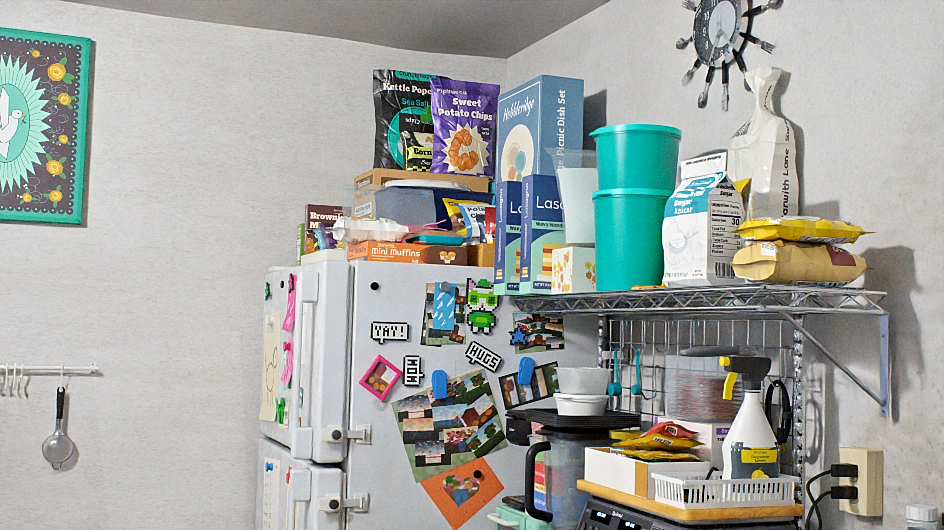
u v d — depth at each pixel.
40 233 3.044
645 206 2.263
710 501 1.863
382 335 2.562
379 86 3.354
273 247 3.285
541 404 2.713
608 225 2.292
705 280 1.925
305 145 3.337
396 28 3.251
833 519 2.011
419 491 2.584
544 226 2.499
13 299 3.011
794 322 1.806
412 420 2.585
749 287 1.771
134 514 3.102
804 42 2.158
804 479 1.995
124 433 3.102
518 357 2.695
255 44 3.294
